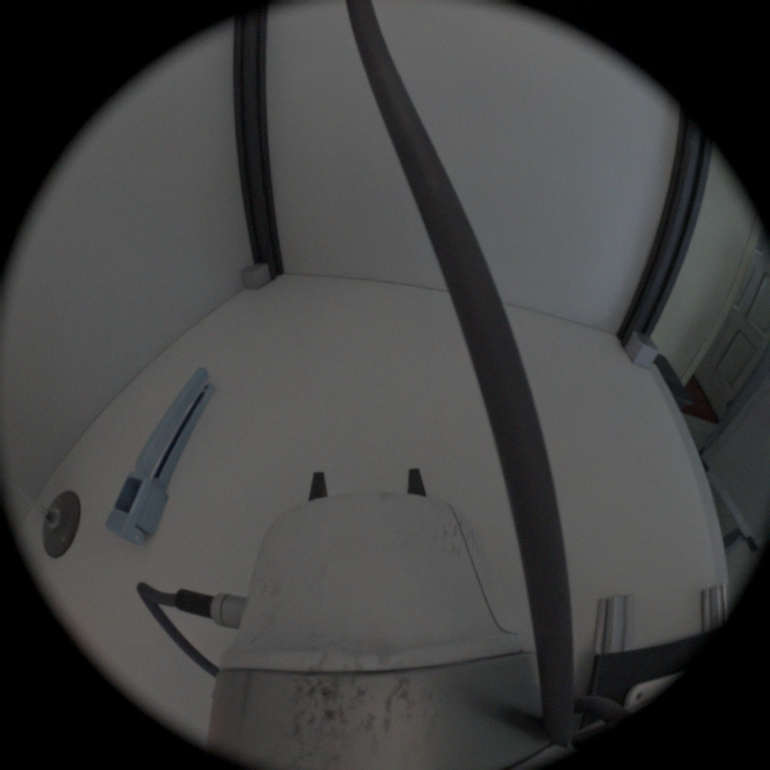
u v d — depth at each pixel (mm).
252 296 423
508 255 360
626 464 199
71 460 173
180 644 53
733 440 537
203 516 166
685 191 160
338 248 433
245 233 405
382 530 65
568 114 191
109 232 180
